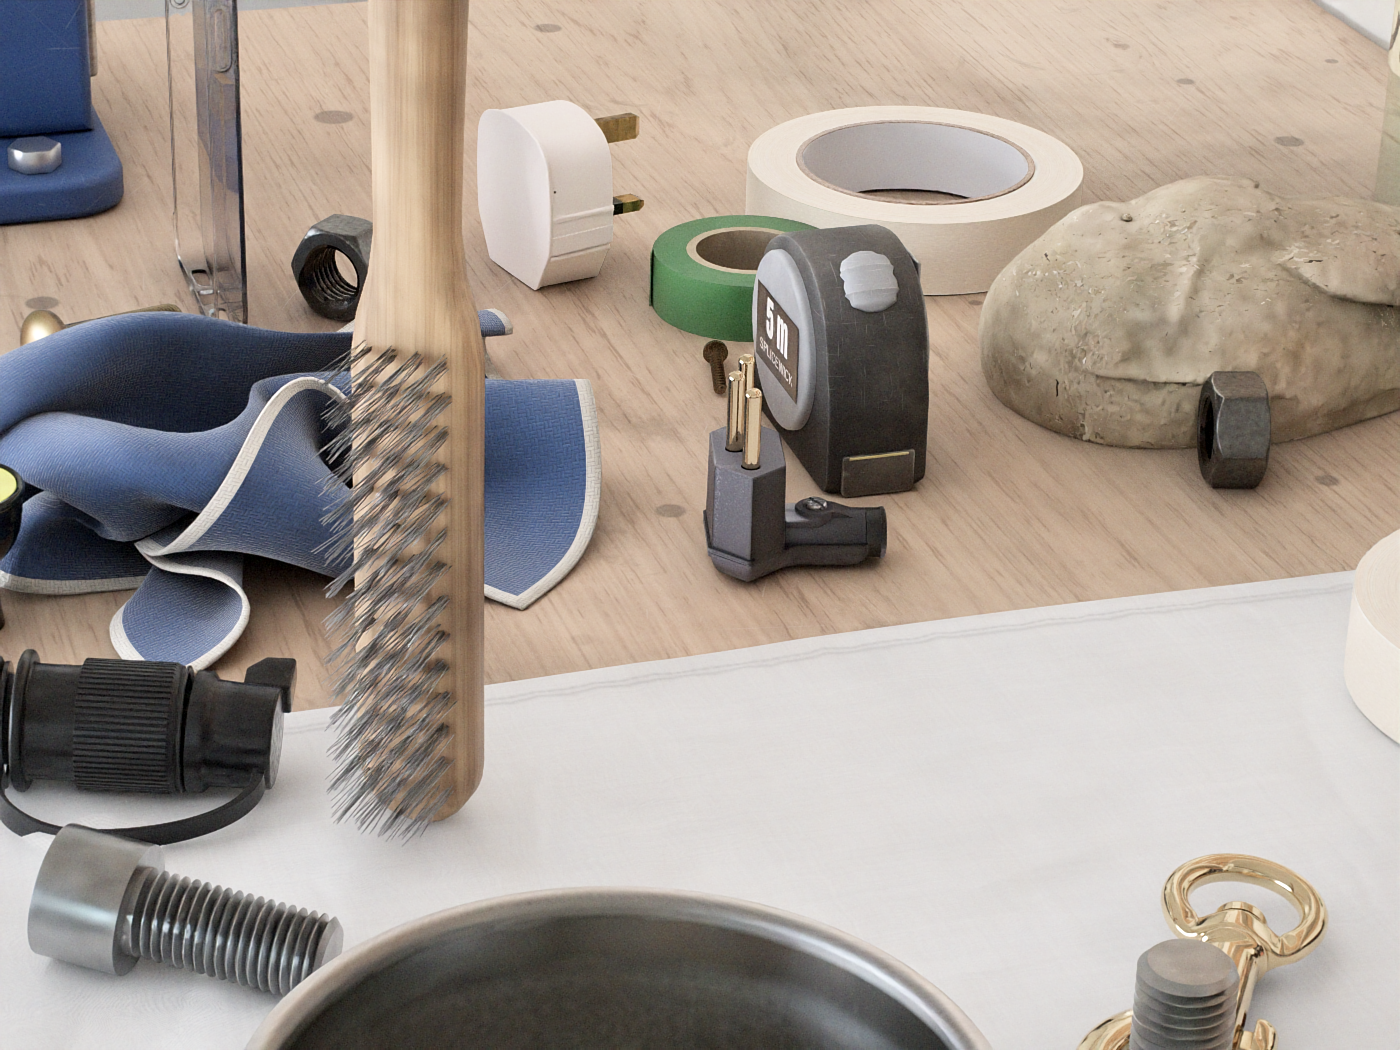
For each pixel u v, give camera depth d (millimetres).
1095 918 808
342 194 1214
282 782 853
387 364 777
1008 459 1033
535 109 1134
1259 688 909
